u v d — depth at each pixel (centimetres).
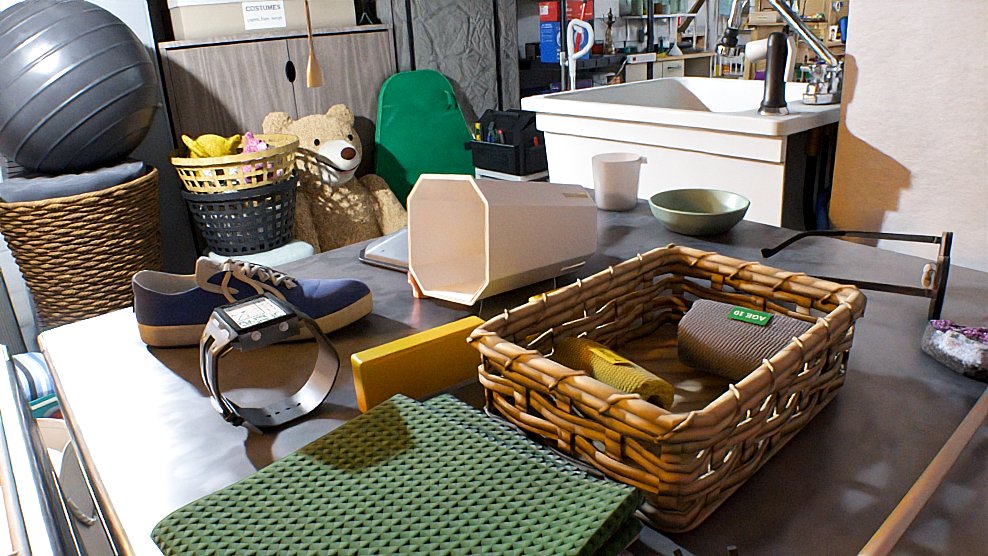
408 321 55.2
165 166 286.5
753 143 100.3
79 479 124.6
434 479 30.8
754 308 44.7
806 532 30.2
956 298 52.9
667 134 112.1
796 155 121.3
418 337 43.0
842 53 694.0
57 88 196.7
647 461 29.9
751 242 68.6
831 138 119.4
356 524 28.1
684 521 29.9
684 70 564.9
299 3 312.4
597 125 123.5
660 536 30.8
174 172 289.6
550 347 48.4
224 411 39.4
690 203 78.0
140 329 52.5
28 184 207.0
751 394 29.8
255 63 302.2
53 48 195.3
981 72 81.7
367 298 54.3
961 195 87.8
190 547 26.9
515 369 34.5
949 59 84.3
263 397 44.8
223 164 239.6
